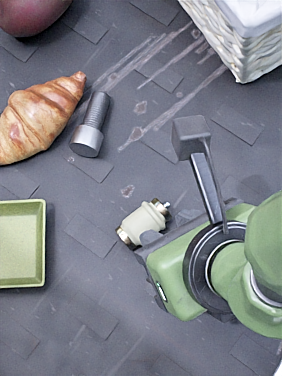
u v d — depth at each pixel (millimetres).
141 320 737
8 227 770
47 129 768
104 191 779
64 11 818
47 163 794
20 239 765
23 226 769
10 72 828
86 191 781
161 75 809
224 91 798
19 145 771
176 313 577
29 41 836
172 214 764
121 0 841
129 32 828
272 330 506
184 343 727
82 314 743
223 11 683
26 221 770
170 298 573
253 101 791
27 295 755
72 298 750
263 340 721
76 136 765
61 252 765
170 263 565
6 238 767
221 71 805
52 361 734
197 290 560
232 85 799
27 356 737
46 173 791
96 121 778
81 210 775
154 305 740
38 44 835
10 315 751
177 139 559
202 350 724
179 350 726
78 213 775
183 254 568
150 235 648
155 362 723
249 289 472
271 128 781
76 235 767
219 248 576
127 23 832
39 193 785
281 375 699
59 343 739
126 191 774
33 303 752
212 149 781
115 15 836
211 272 552
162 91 805
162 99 802
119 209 772
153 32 826
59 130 781
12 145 770
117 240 763
